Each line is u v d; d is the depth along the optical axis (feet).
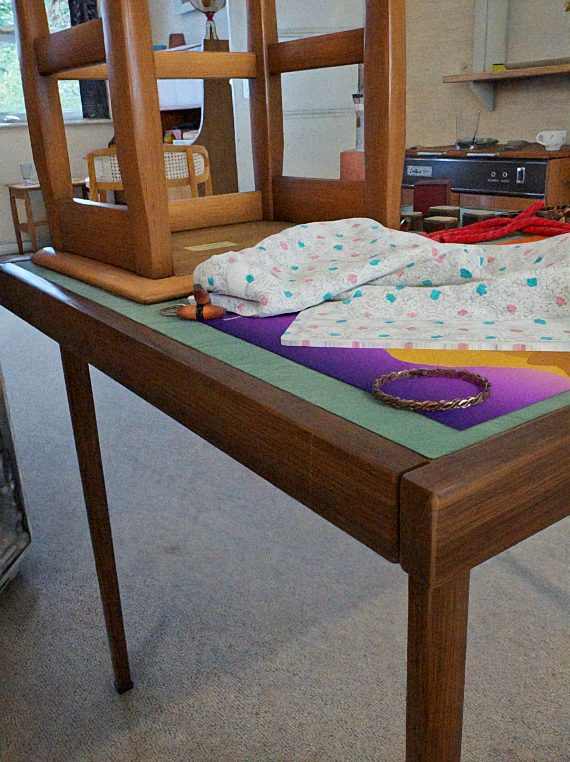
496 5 9.422
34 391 8.068
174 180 10.595
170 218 3.082
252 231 3.046
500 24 9.547
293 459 1.308
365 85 2.654
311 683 3.736
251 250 2.087
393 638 4.029
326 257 2.165
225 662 3.908
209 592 4.494
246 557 4.835
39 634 4.190
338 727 3.460
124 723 3.540
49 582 4.665
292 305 1.914
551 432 1.181
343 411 1.315
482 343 1.605
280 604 4.353
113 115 2.111
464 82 9.667
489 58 9.595
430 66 10.384
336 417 1.278
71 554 4.960
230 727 3.488
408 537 1.084
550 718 3.456
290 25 10.413
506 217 3.135
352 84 10.903
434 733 1.330
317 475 1.253
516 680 3.695
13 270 2.746
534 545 4.822
